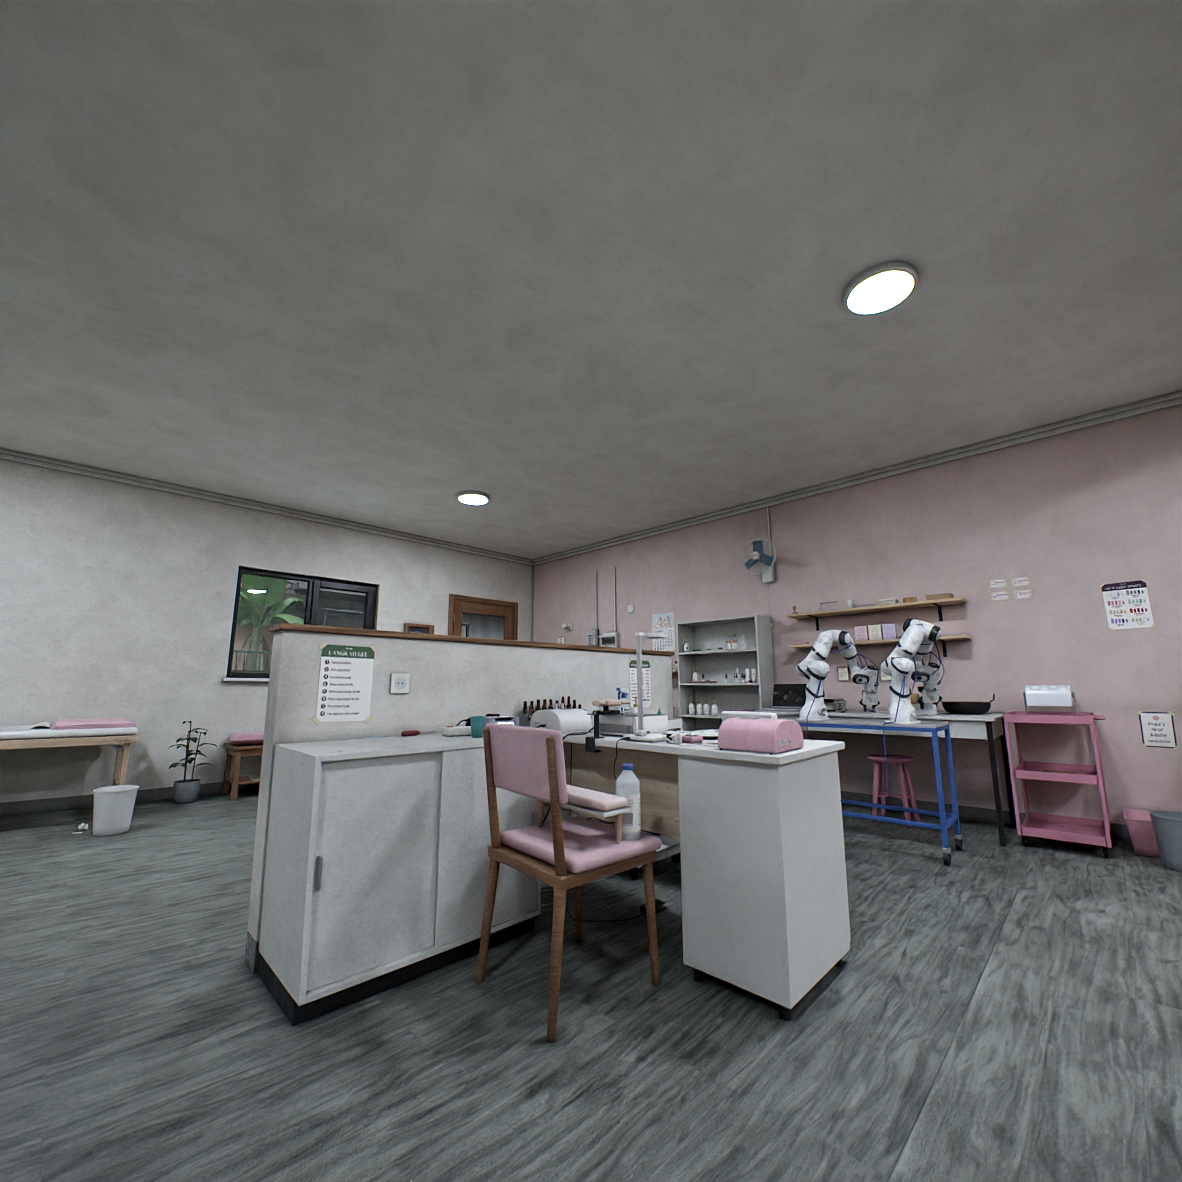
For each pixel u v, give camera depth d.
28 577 3.934
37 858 2.810
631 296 2.414
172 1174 0.986
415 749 1.792
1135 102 1.536
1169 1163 0.980
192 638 4.637
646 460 4.204
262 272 2.248
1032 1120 1.109
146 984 1.646
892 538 4.256
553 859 1.598
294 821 1.634
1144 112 1.564
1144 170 1.752
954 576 3.914
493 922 1.918
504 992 1.646
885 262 2.199
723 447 3.970
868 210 1.952
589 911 2.252
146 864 2.767
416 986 1.675
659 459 4.185
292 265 2.214
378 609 5.891
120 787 3.501
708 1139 1.091
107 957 1.803
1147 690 3.107
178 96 1.541
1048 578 3.516
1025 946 1.881
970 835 3.304
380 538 6.014
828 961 1.672
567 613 6.947
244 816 3.833
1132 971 1.683
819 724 3.327
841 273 2.265
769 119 1.631
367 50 1.440
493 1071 1.297
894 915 2.174
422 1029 1.459
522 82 1.529
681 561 5.738
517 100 1.579
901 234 2.056
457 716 2.406
